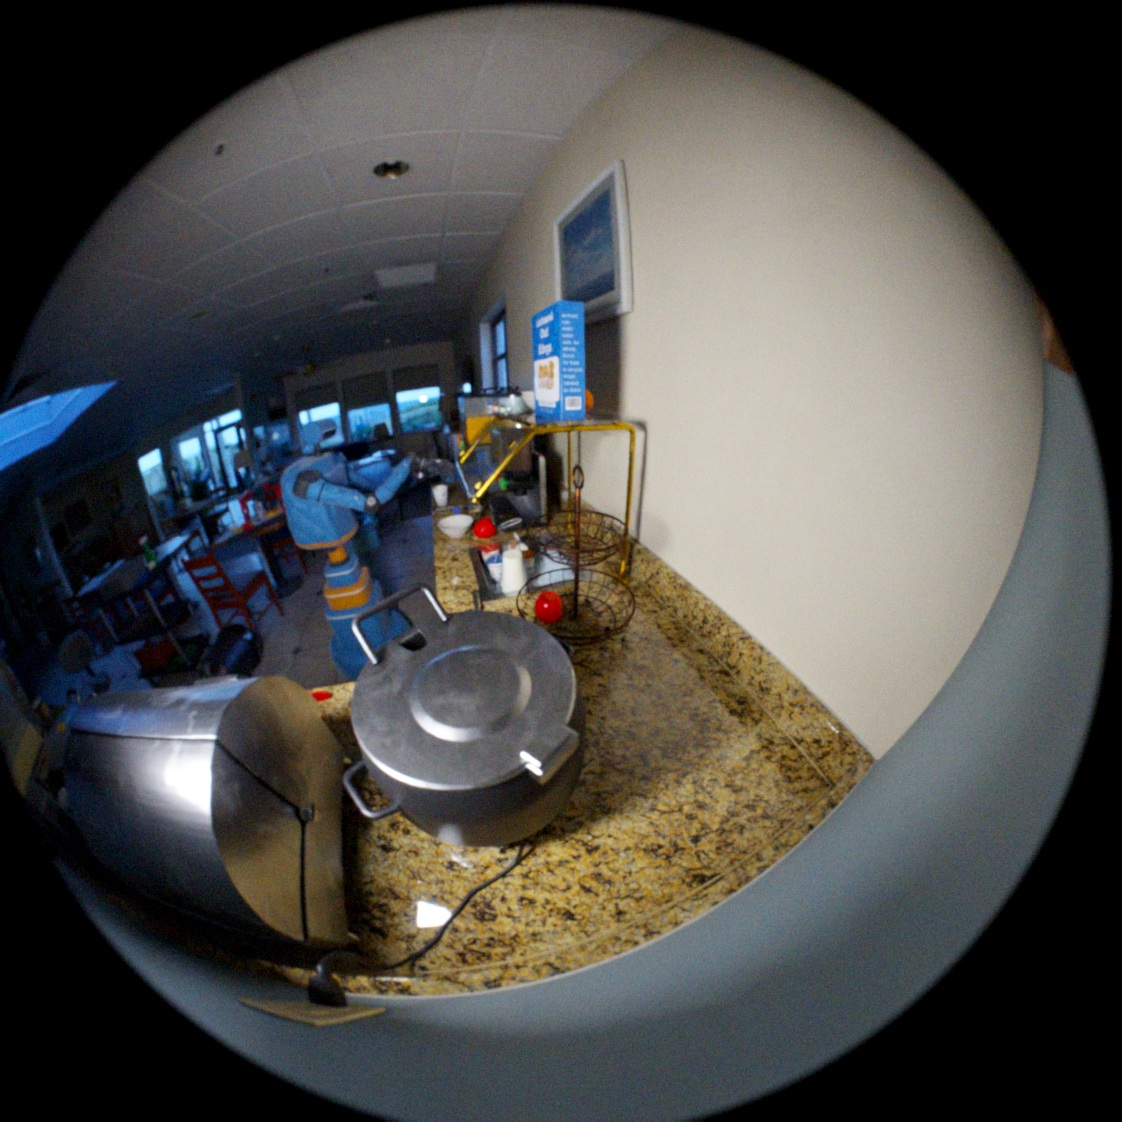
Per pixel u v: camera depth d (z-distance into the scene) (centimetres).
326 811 34.8
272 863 19.2
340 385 591.2
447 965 23.2
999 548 14.2
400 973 20.4
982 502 16.1
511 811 29.5
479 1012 10.0
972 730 6.7
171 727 18.6
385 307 298.7
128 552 326.9
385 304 288.5
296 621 231.6
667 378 73.3
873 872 6.0
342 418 629.2
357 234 121.2
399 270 201.1
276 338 271.2
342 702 64.2
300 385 555.2
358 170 60.1
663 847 38.7
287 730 33.3
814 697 47.9
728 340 51.6
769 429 50.2
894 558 31.8
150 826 10.7
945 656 23.2
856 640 39.7
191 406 419.1
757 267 37.1
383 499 141.1
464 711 33.5
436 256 187.2
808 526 47.1
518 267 151.0
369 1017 6.9
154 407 269.8
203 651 190.8
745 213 31.6
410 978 16.6
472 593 96.3
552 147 67.1
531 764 28.5
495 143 62.3
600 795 48.0
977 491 16.6
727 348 52.7
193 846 12.3
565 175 73.9
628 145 41.5
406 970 21.3
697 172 33.0
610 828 42.7
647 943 21.0
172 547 207.1
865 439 32.6
